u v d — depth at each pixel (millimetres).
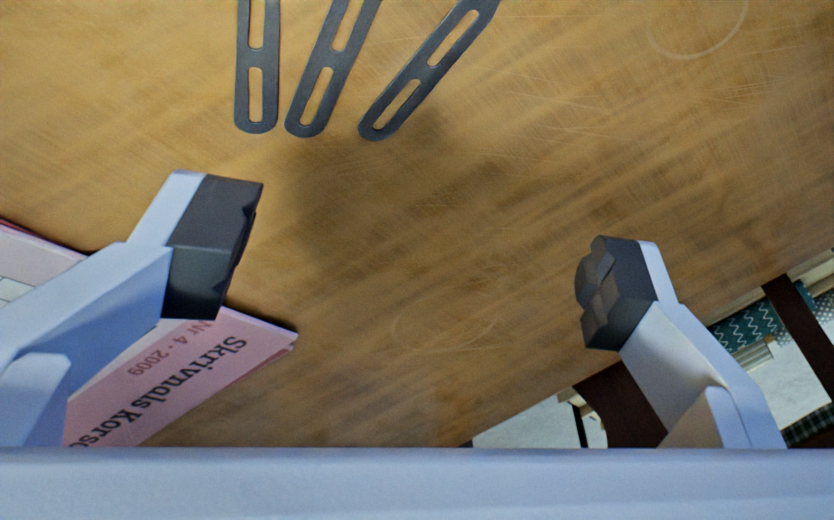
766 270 499
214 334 344
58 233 285
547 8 290
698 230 436
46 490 51
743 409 97
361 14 263
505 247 385
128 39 242
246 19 249
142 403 361
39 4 225
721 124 375
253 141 286
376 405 450
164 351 340
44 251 279
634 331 115
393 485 62
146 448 58
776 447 93
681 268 460
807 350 478
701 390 104
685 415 100
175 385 360
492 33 289
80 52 240
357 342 399
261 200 308
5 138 251
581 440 2075
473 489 65
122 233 296
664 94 346
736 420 95
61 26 232
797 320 494
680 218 421
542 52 304
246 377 387
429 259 371
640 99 343
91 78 247
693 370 105
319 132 292
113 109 257
